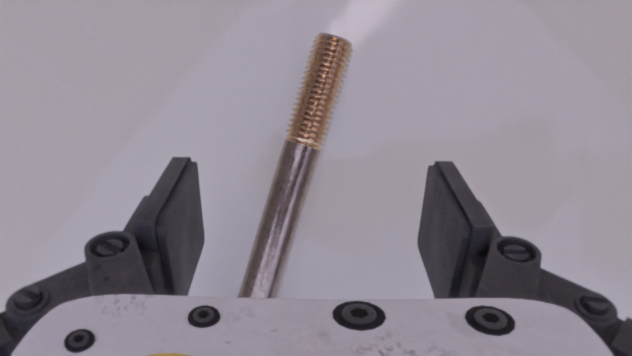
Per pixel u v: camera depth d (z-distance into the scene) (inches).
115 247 3.97
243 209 9.43
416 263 9.30
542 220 9.01
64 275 3.83
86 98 9.41
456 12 8.66
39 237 9.88
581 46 8.53
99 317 2.73
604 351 2.49
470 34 8.70
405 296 9.40
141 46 9.19
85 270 3.92
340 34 8.88
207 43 9.09
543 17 8.53
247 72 9.10
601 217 8.90
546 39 8.58
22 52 9.40
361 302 2.97
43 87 9.45
